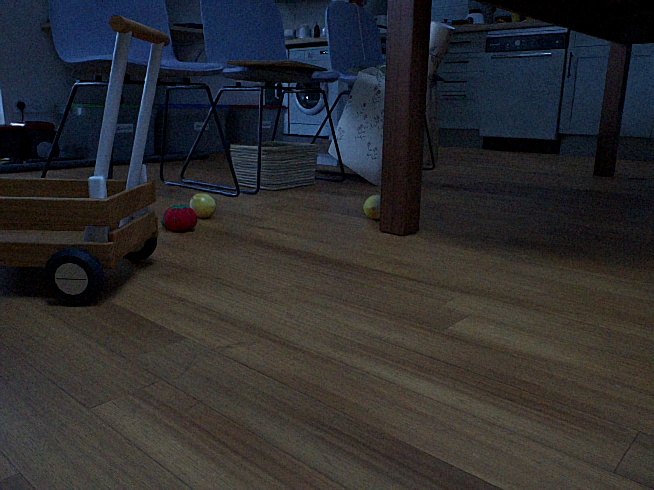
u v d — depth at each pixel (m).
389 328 0.880
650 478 0.534
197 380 0.707
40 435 0.587
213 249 1.329
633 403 0.669
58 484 0.513
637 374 0.742
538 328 0.889
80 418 0.619
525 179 2.674
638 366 0.765
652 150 3.685
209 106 3.579
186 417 0.624
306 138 5.406
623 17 2.445
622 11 2.150
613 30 2.551
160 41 1.043
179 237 1.440
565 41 3.843
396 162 1.456
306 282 1.097
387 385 0.702
